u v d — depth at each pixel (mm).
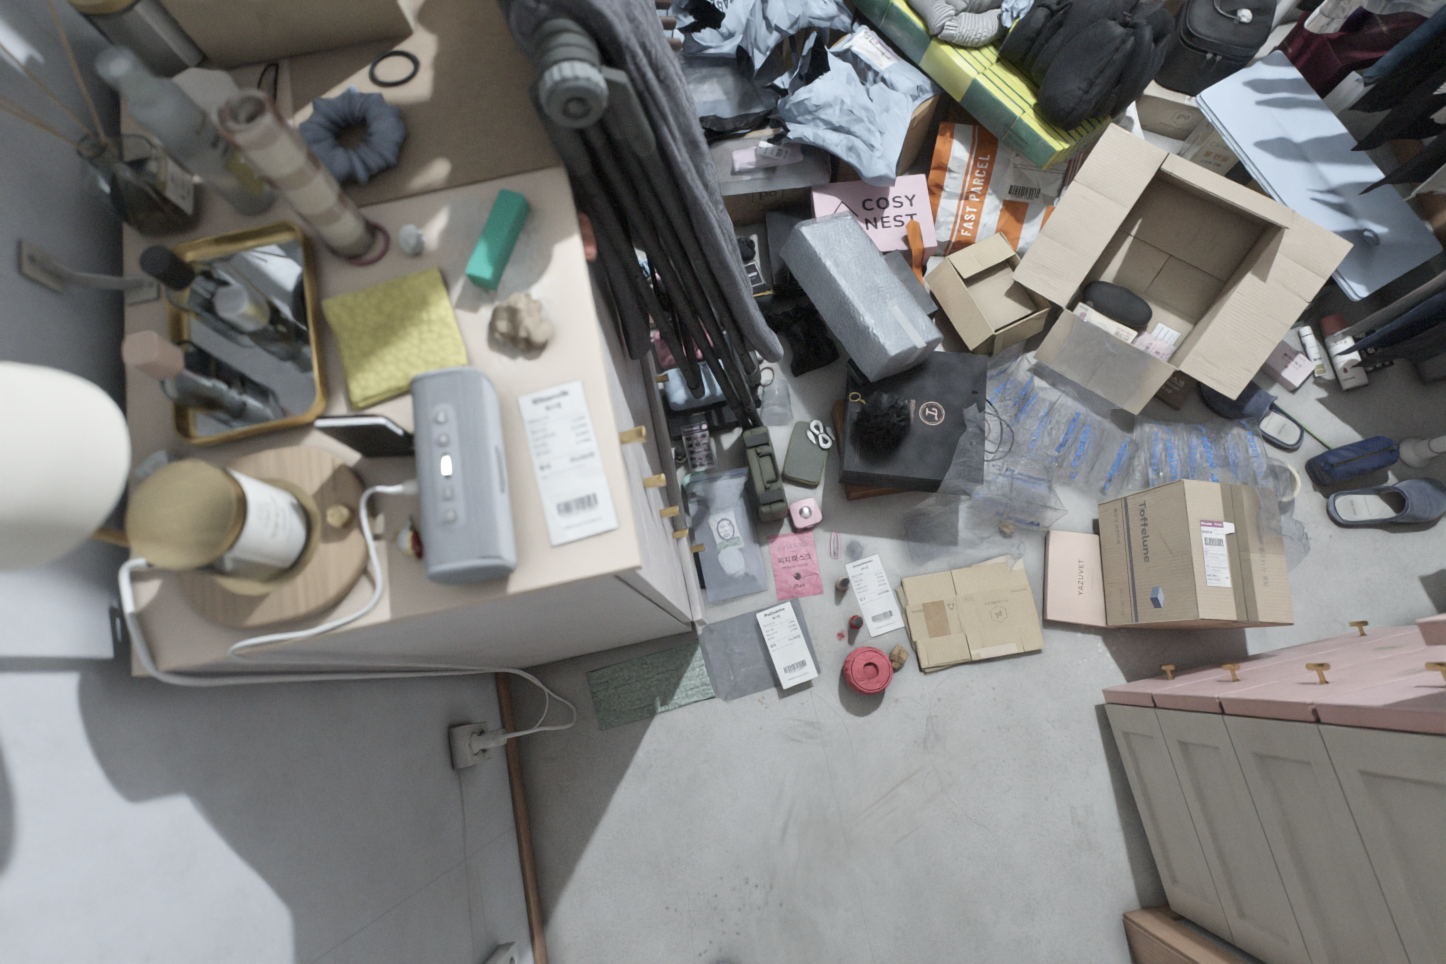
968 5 1609
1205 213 1731
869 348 1534
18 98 680
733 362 1363
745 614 1705
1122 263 1800
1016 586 1685
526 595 691
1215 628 1577
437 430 601
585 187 767
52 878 556
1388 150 1948
